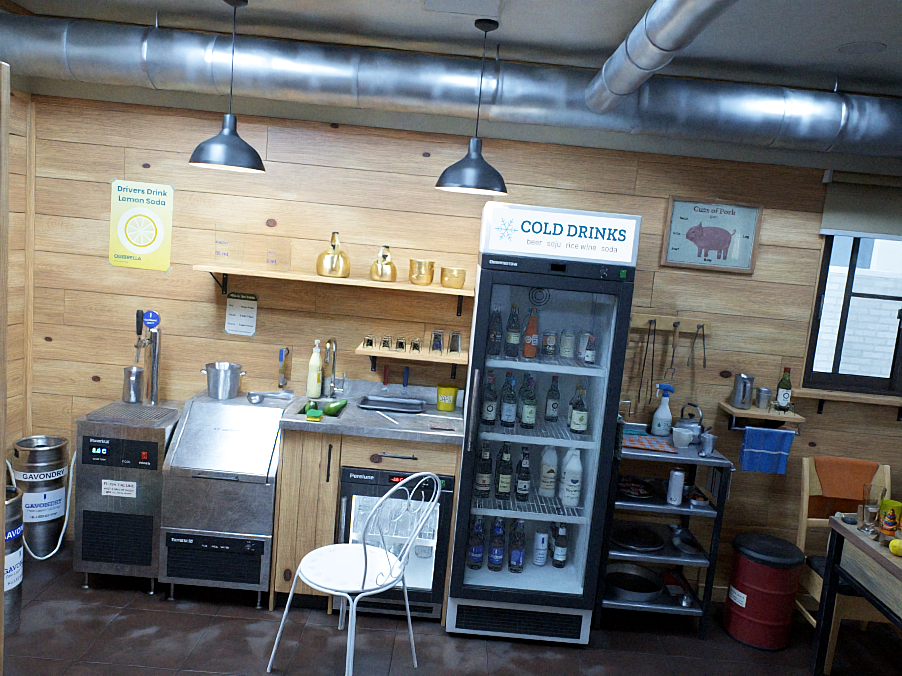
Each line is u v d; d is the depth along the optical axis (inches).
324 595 127.20
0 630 77.41
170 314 141.46
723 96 120.62
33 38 119.51
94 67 121.14
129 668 108.24
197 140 137.09
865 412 143.53
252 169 120.37
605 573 129.96
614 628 132.68
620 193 138.09
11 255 134.82
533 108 121.60
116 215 138.85
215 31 133.25
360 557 113.49
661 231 139.02
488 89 120.34
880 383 145.36
